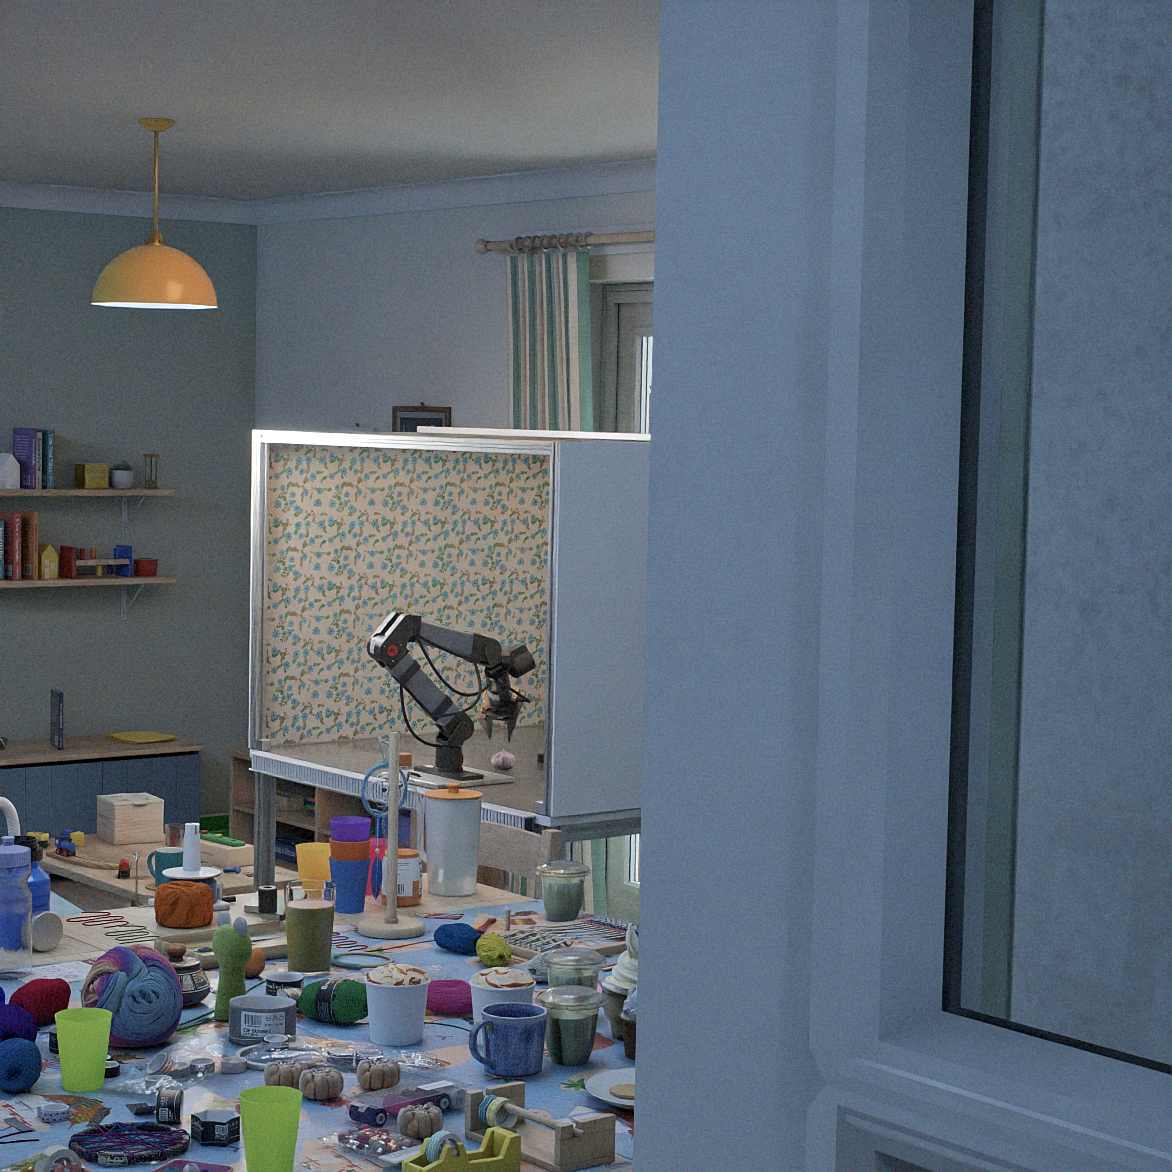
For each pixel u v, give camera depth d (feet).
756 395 2.143
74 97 20.520
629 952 12.165
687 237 2.211
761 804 2.151
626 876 26.472
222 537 30.879
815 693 2.094
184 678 30.681
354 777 19.406
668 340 2.235
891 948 2.036
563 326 25.238
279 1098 9.999
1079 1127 1.862
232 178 27.617
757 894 2.158
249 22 16.269
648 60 17.623
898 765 2.027
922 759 2.031
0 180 28.462
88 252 29.503
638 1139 2.296
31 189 28.871
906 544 2.015
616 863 26.568
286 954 13.782
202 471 30.644
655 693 2.261
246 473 31.029
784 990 2.133
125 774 28.670
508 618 22.448
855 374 2.024
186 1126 10.547
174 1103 10.530
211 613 30.854
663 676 2.252
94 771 28.423
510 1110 10.349
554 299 25.330
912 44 1.986
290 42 17.128
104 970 11.822
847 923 2.049
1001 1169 1.922
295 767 20.082
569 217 25.889
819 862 2.075
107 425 29.807
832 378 2.049
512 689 19.363
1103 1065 1.904
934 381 2.010
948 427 2.016
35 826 28.014
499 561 22.341
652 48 17.036
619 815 18.044
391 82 19.128
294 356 30.269
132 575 29.798
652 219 24.822
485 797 18.468
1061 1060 1.928
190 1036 12.044
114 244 29.705
